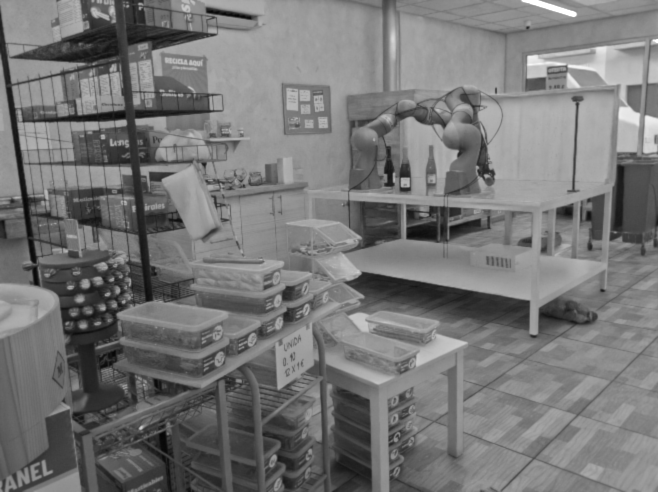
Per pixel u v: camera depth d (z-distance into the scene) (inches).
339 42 231.78
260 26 193.21
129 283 60.83
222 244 175.51
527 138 181.77
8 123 147.17
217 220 68.34
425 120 174.11
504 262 164.15
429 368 80.78
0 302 50.83
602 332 138.50
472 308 160.51
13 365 38.79
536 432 94.44
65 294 56.93
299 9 214.42
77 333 58.26
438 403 105.57
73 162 86.14
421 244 206.76
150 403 58.00
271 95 208.98
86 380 61.37
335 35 229.69
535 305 134.83
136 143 65.40
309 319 70.90
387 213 267.06
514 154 185.50
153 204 72.61
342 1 230.54
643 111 290.32
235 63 196.01
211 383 55.88
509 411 101.69
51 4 151.66
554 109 174.61
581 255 220.50
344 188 178.91
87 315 56.35
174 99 70.61
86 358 60.92
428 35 275.60
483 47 313.84
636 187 212.98
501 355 126.73
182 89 71.32
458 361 85.19
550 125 176.09
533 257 133.18
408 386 77.94
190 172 69.22
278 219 191.15
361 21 239.99
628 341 132.24
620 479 81.32
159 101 69.10
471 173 144.99
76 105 75.89
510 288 146.15
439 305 164.38
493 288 146.72
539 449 89.47
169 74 178.40
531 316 135.98
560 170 176.55
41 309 50.75
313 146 227.31
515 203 133.53
